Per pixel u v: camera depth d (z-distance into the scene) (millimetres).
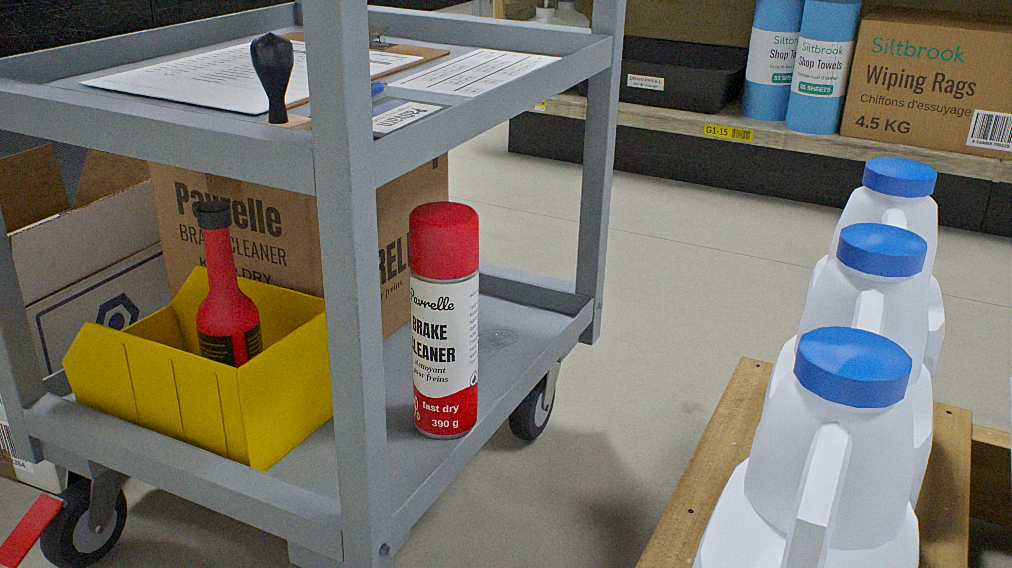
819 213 1991
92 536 944
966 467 930
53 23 2571
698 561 549
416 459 872
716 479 902
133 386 858
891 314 691
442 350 854
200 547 993
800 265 1730
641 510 1067
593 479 1119
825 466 486
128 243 1075
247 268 962
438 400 880
